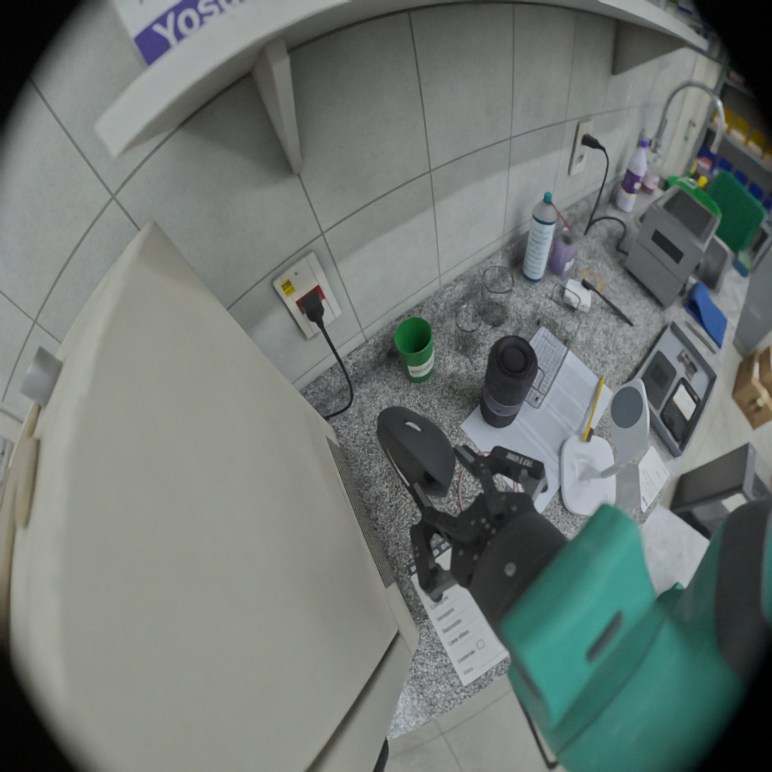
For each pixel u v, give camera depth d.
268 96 0.152
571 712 0.059
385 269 0.443
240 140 0.209
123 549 0.059
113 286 0.105
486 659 0.314
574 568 0.068
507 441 0.453
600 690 0.055
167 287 0.154
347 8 0.089
